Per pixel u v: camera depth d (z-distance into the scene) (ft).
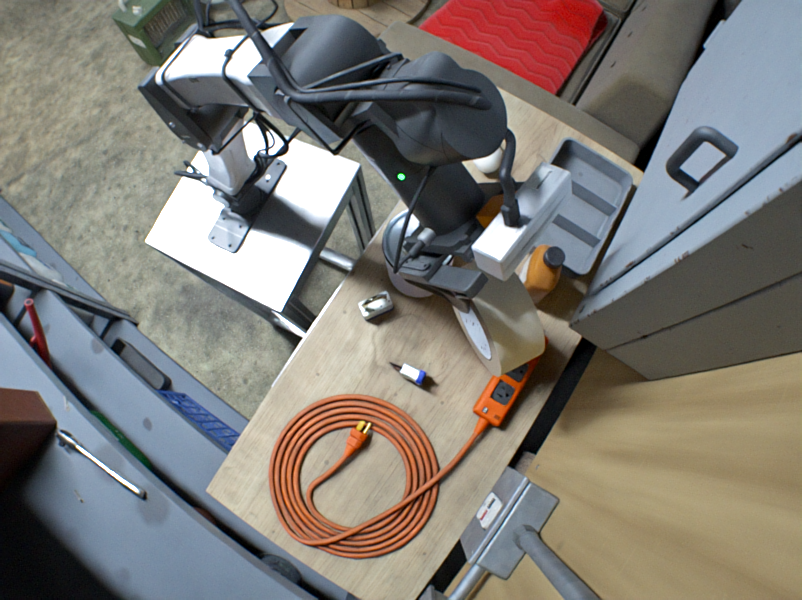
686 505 0.815
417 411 2.561
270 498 2.455
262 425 2.549
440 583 3.422
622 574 0.864
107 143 6.220
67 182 6.090
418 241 1.249
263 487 2.469
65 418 2.252
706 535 0.693
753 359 0.857
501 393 2.461
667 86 3.285
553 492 1.608
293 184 2.861
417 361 2.623
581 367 3.675
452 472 2.483
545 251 2.227
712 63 1.142
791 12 0.670
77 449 2.150
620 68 3.594
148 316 5.588
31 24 6.979
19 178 6.153
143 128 6.252
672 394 1.186
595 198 2.717
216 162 2.015
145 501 2.155
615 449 1.340
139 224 5.884
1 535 2.089
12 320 3.735
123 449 2.294
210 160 2.038
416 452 2.482
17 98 6.556
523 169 2.883
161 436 3.499
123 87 6.471
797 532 0.512
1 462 1.980
